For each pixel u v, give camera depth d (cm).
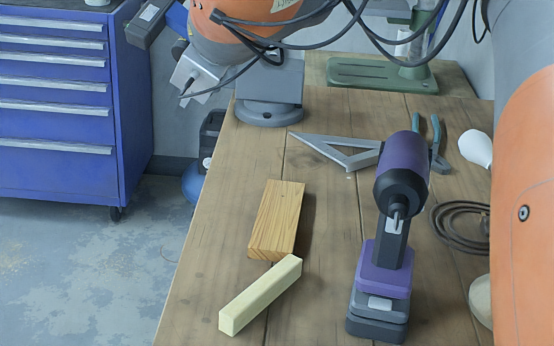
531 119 25.1
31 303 209.2
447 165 117.2
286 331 78.5
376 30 250.8
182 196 273.1
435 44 250.6
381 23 249.3
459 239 98.5
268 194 103.0
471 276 90.5
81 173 233.5
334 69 182.2
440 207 106.5
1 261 227.2
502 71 28.5
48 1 210.9
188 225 254.3
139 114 248.6
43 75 215.6
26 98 220.2
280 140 124.7
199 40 74.9
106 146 227.5
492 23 30.2
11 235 241.0
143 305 211.8
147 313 208.5
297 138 126.0
